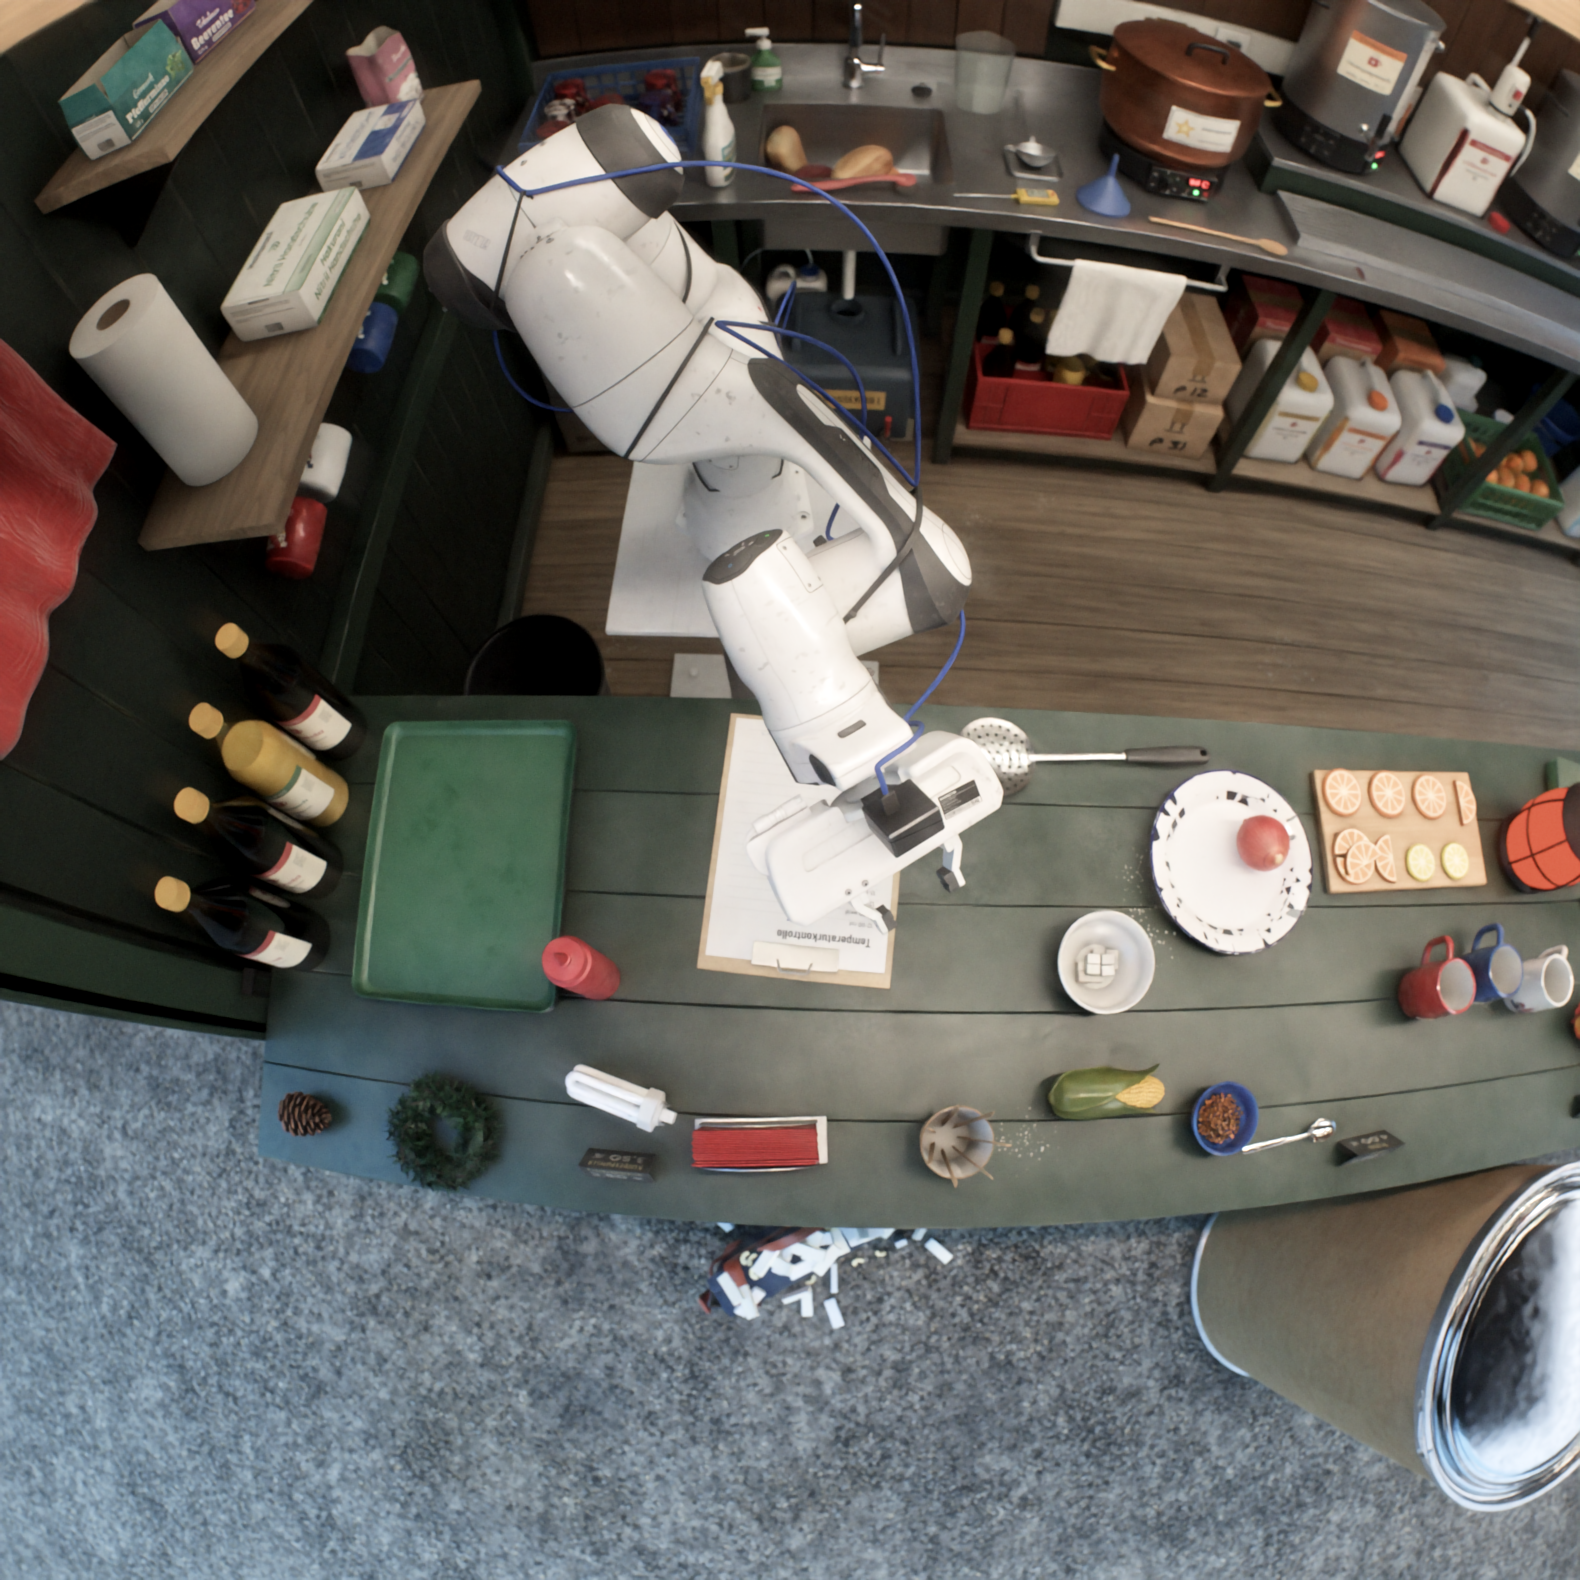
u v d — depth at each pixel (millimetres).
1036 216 1458
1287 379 1793
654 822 1103
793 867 688
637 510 1211
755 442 594
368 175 939
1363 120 1252
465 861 1075
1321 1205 1378
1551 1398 793
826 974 1041
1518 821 1004
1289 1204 1484
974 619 2168
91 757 756
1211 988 1021
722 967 1046
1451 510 2126
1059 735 1122
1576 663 2108
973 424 2202
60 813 709
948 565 661
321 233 843
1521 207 1352
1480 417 2072
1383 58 1086
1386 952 1022
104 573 748
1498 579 2195
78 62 477
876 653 2143
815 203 1477
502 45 1506
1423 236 1467
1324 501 2267
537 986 1029
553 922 1050
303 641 1213
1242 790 1076
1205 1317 1616
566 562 2244
